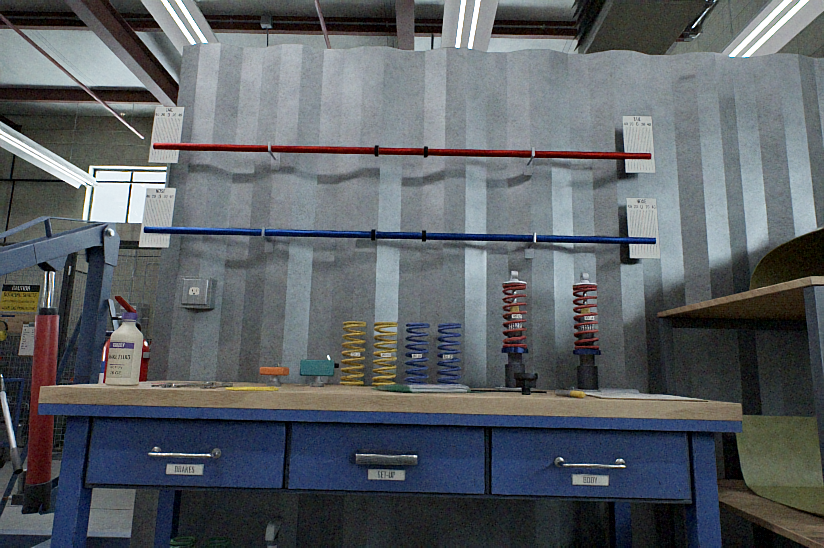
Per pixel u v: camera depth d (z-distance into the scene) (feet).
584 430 3.806
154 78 19.101
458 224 6.144
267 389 3.842
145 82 18.693
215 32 17.241
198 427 3.824
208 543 4.971
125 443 3.807
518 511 5.658
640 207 5.980
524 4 16.173
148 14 17.177
